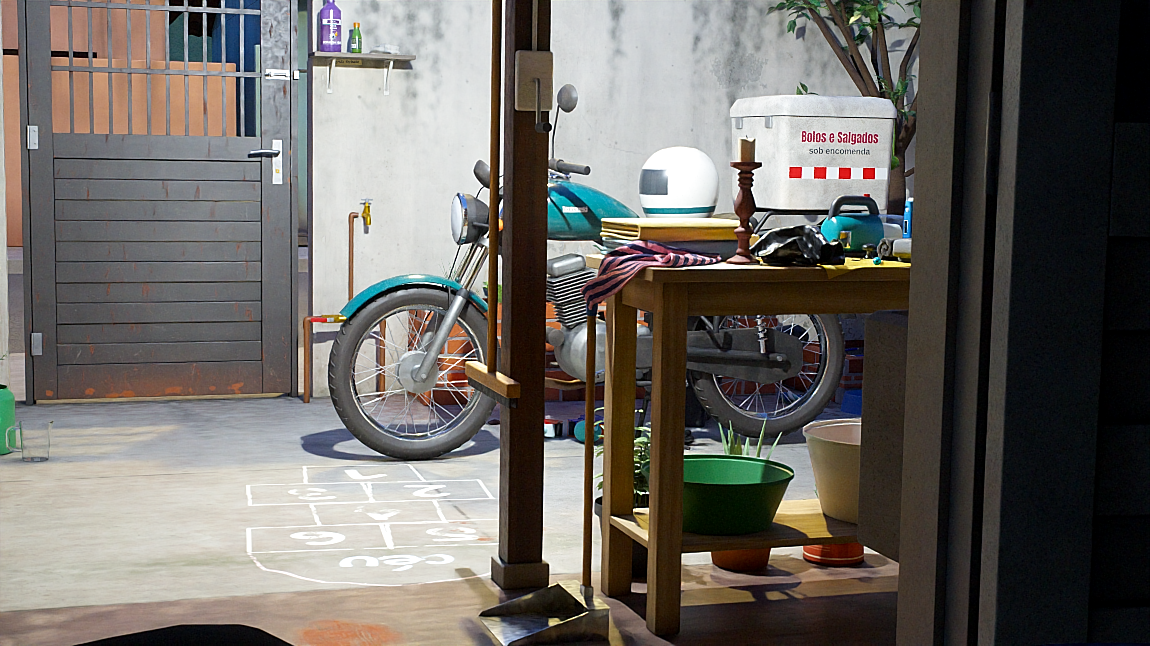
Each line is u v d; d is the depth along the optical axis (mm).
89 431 6020
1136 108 1436
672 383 3547
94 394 6664
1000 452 1433
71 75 6524
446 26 6945
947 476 1520
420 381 5510
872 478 2168
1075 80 1404
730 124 7394
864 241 3946
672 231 3689
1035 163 1406
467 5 6963
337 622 3657
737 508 3668
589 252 7252
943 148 1501
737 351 5805
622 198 7273
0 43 6411
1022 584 1447
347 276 6930
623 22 7186
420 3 6900
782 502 4063
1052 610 1455
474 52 6995
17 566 4100
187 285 6746
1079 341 1432
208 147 6697
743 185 3625
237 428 6134
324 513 4740
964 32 1475
